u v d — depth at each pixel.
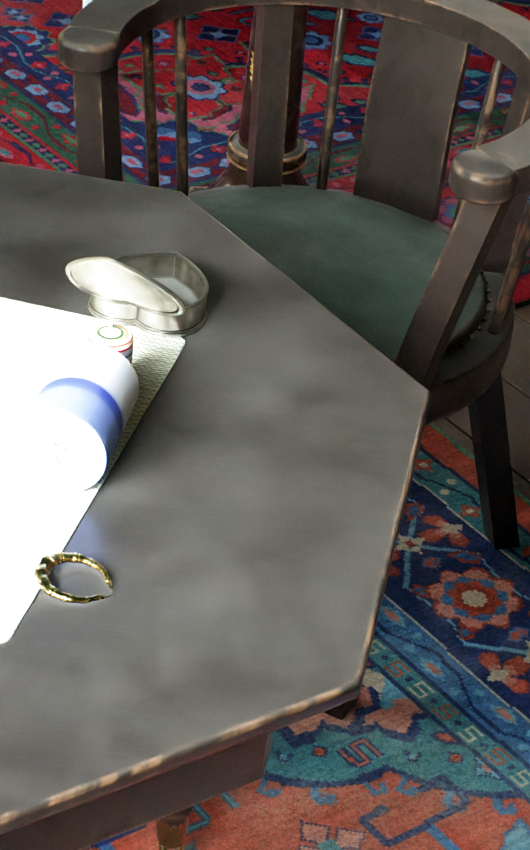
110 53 2.465
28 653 1.573
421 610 2.828
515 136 2.351
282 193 2.766
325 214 2.711
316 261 2.604
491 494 2.894
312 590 1.665
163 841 2.365
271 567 1.684
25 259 2.044
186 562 1.680
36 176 2.185
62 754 1.487
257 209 2.707
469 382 2.509
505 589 2.881
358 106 4.081
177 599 1.641
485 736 2.633
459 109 4.112
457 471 3.103
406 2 2.665
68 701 1.533
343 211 2.725
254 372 1.915
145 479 1.766
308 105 4.064
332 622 1.635
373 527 1.740
